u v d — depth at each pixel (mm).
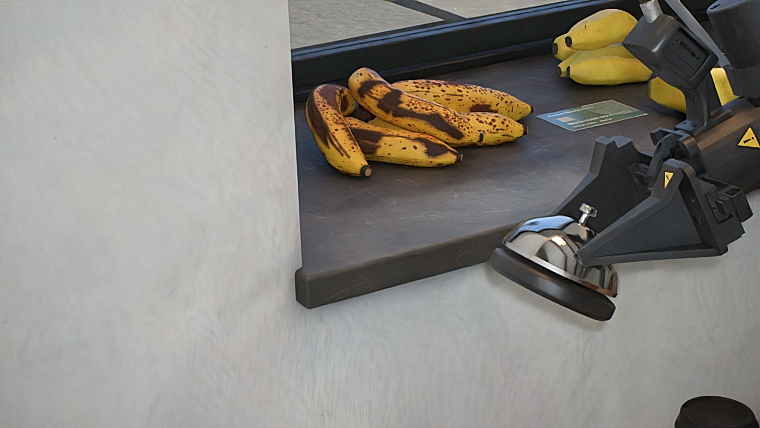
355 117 1455
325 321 1199
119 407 1130
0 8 1003
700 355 1413
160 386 1142
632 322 1359
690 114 1042
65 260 1076
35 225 1057
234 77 1099
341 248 1212
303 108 1542
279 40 1112
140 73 1063
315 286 1168
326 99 1387
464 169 1366
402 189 1326
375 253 1200
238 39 1092
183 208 1109
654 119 1475
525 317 1296
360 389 1233
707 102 1021
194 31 1074
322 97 1389
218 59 1089
